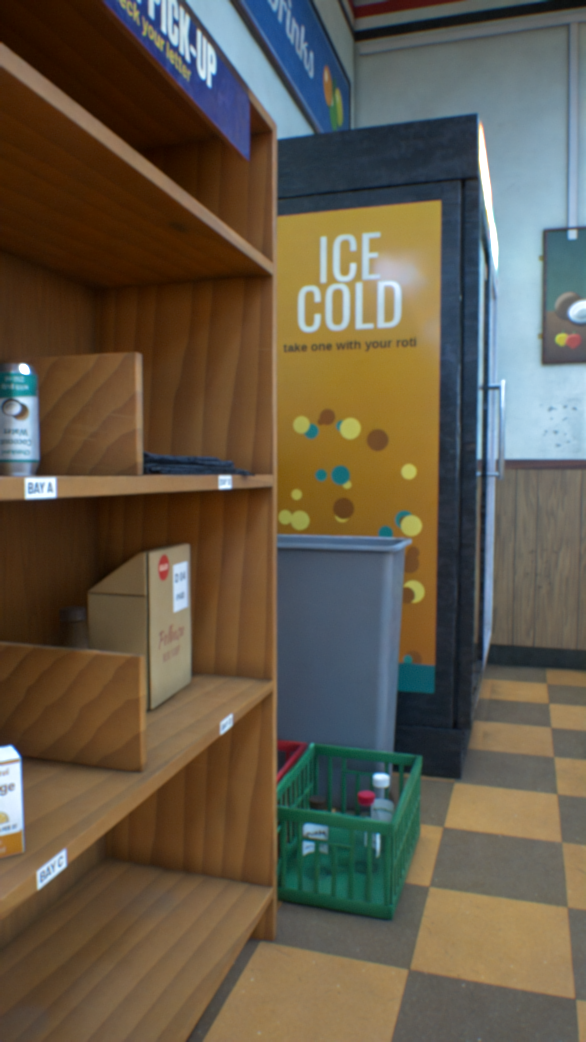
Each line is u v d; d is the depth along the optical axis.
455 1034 1.231
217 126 1.130
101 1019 1.104
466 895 1.654
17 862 0.757
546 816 2.040
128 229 1.127
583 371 3.484
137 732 0.989
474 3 3.511
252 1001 1.313
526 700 3.099
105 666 0.997
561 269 3.469
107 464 0.975
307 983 1.362
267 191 1.387
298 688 2.088
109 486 0.862
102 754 1.008
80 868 1.502
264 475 1.374
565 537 3.558
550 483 3.562
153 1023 1.098
